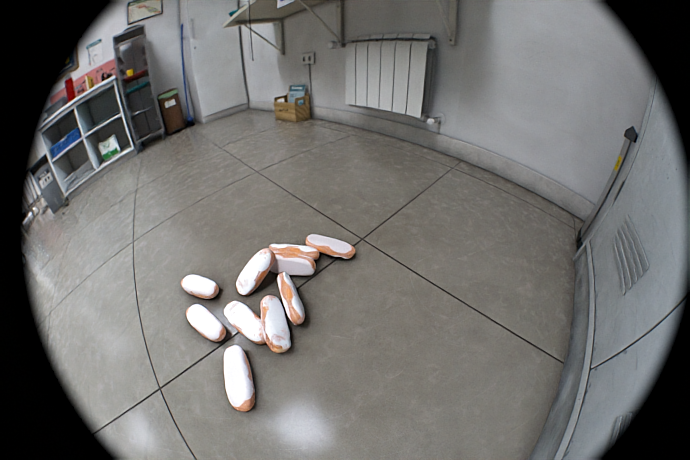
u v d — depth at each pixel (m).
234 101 2.012
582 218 0.642
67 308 0.272
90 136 0.986
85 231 0.581
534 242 0.555
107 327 0.296
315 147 1.060
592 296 0.292
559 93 0.506
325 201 0.700
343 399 0.291
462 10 0.558
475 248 0.544
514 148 0.772
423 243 0.560
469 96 0.792
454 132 0.941
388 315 0.412
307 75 1.369
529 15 0.394
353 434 0.245
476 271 0.486
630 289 0.169
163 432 0.176
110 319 0.316
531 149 0.717
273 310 0.374
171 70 1.572
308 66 1.297
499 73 0.641
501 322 0.380
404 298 0.441
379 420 0.262
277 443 0.222
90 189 1.006
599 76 0.336
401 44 0.746
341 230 0.598
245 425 0.237
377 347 0.363
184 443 0.176
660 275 0.101
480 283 0.459
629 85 0.245
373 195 0.725
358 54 0.903
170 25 1.190
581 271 0.412
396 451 0.219
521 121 0.689
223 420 0.235
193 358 0.311
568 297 0.396
